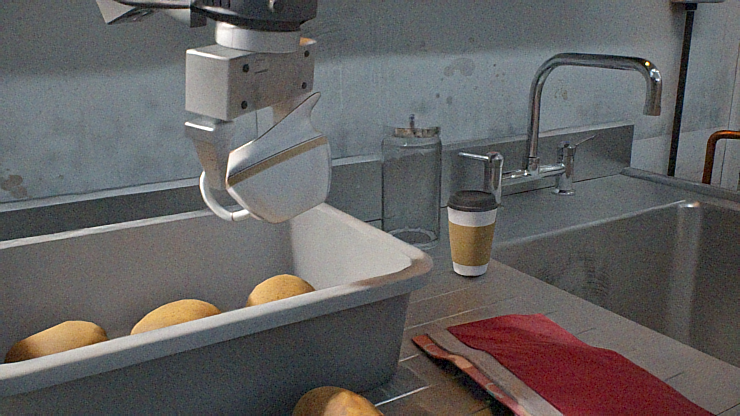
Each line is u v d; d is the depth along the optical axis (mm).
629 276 1219
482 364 640
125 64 897
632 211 1185
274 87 536
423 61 1143
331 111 1074
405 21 1106
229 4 481
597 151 1394
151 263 747
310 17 509
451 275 905
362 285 568
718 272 1234
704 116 1594
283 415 583
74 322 644
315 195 540
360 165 1101
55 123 869
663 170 1561
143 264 743
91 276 716
